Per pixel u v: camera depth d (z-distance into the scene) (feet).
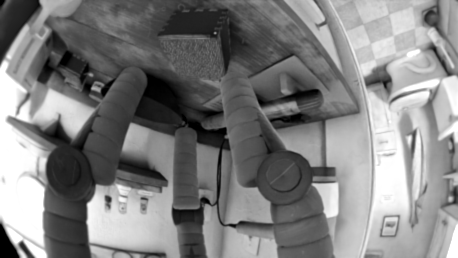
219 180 1.315
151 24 0.411
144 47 0.524
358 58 3.550
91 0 0.241
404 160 3.150
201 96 0.940
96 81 0.836
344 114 0.920
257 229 0.839
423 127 2.833
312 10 0.961
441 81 1.569
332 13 1.278
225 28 0.386
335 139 0.960
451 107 1.268
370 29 2.539
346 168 0.826
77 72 0.528
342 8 2.332
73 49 0.454
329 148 0.974
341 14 2.479
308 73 0.579
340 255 0.567
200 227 0.195
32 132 0.283
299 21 0.420
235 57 0.569
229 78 0.206
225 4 0.351
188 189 0.208
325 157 1.033
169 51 0.380
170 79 0.772
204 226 1.421
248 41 0.483
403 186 2.854
